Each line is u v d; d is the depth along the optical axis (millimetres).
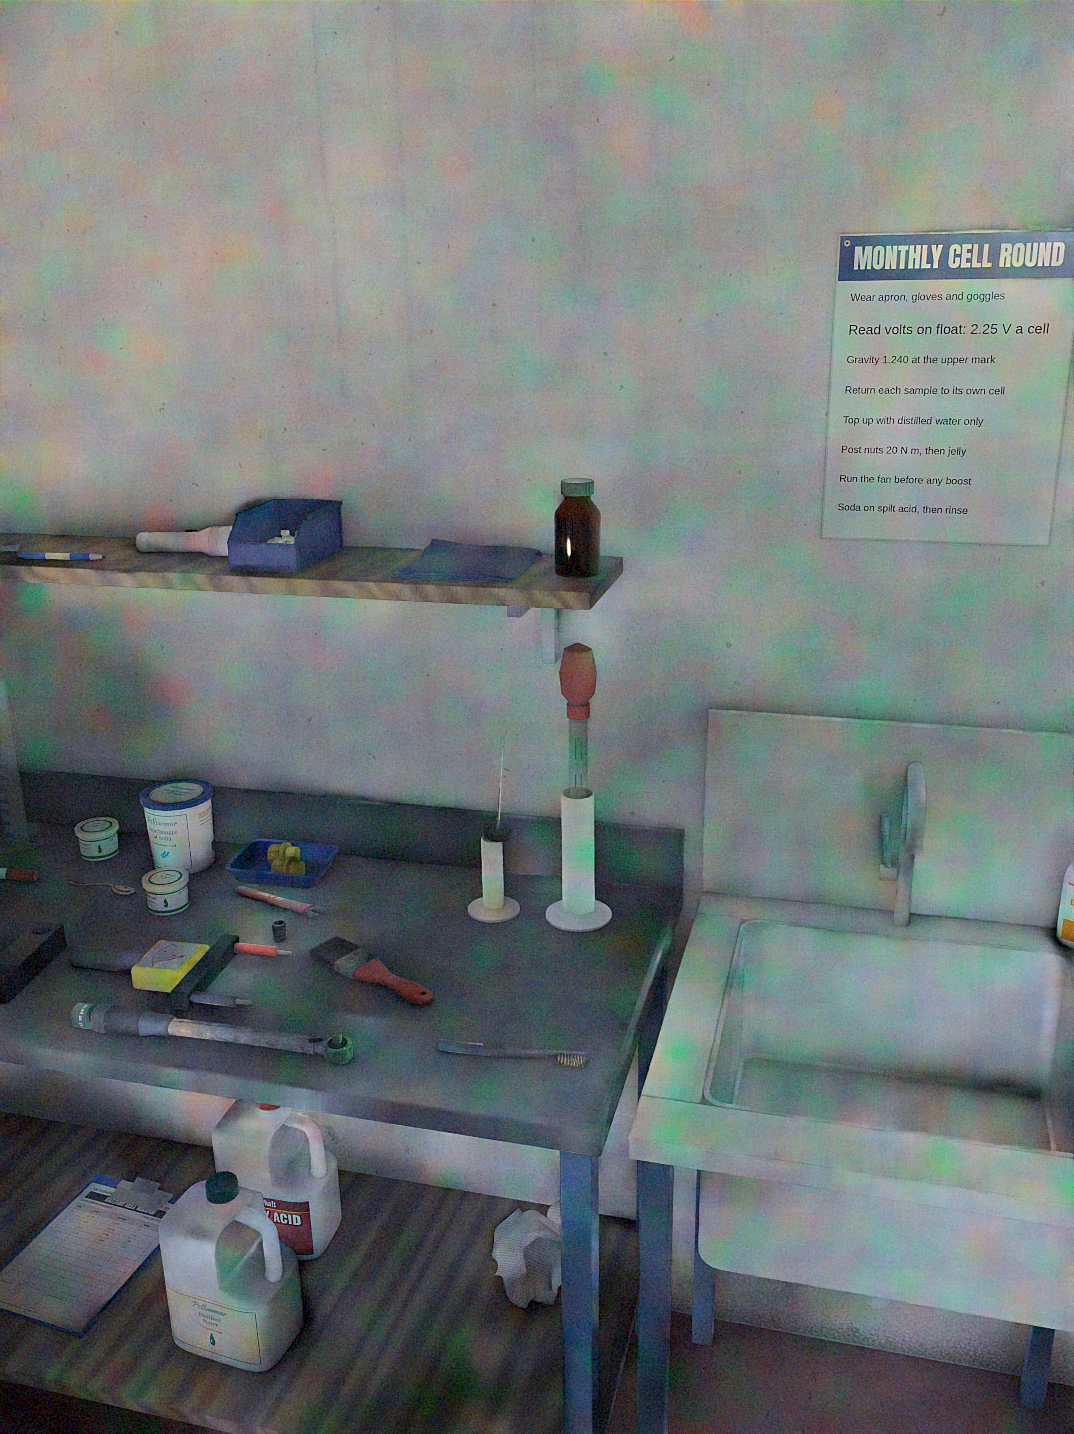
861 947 1849
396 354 1841
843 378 1691
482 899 1945
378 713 2041
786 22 1576
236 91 1778
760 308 1692
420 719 2025
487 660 1961
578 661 1762
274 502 1911
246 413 1931
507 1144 2256
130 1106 2463
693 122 1640
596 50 1642
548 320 1769
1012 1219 1416
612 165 1682
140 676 2135
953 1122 1792
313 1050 1564
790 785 1876
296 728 2090
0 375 2019
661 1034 1606
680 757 1931
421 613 1964
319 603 2004
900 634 1785
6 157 1897
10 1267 2100
